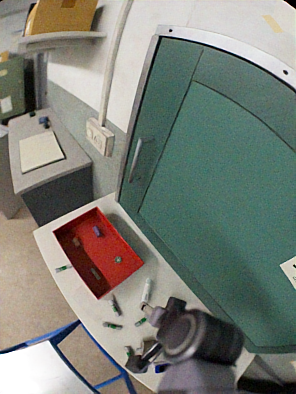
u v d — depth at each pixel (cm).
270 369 23.1
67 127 79.7
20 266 106.4
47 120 80.1
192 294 44.7
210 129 21.1
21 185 50.8
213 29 10.9
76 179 70.4
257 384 32.6
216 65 14.0
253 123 15.4
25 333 73.2
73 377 20.8
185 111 22.8
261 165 17.3
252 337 28.9
